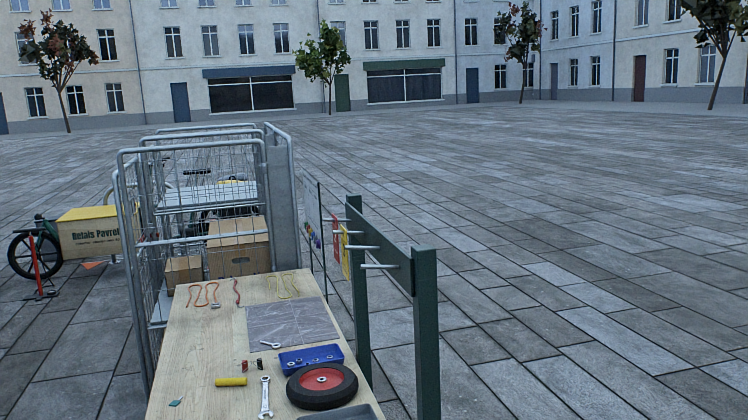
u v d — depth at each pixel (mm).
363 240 1453
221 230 2979
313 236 2286
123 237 2489
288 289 2361
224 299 2286
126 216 2476
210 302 2261
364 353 1732
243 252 2696
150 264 3189
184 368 1722
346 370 1572
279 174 2622
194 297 2327
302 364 1702
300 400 1455
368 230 1387
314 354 1752
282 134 2790
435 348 1104
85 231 5183
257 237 2790
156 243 2537
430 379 1114
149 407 1513
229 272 2698
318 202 2151
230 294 2339
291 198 2657
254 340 1887
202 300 2288
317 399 1445
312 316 2061
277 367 1698
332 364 1611
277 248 2686
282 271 2602
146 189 3134
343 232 1420
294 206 2658
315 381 1538
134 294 2556
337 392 1461
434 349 1104
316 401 1444
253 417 1442
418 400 1146
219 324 2039
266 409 1463
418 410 1154
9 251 5302
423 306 1080
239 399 1530
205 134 3158
